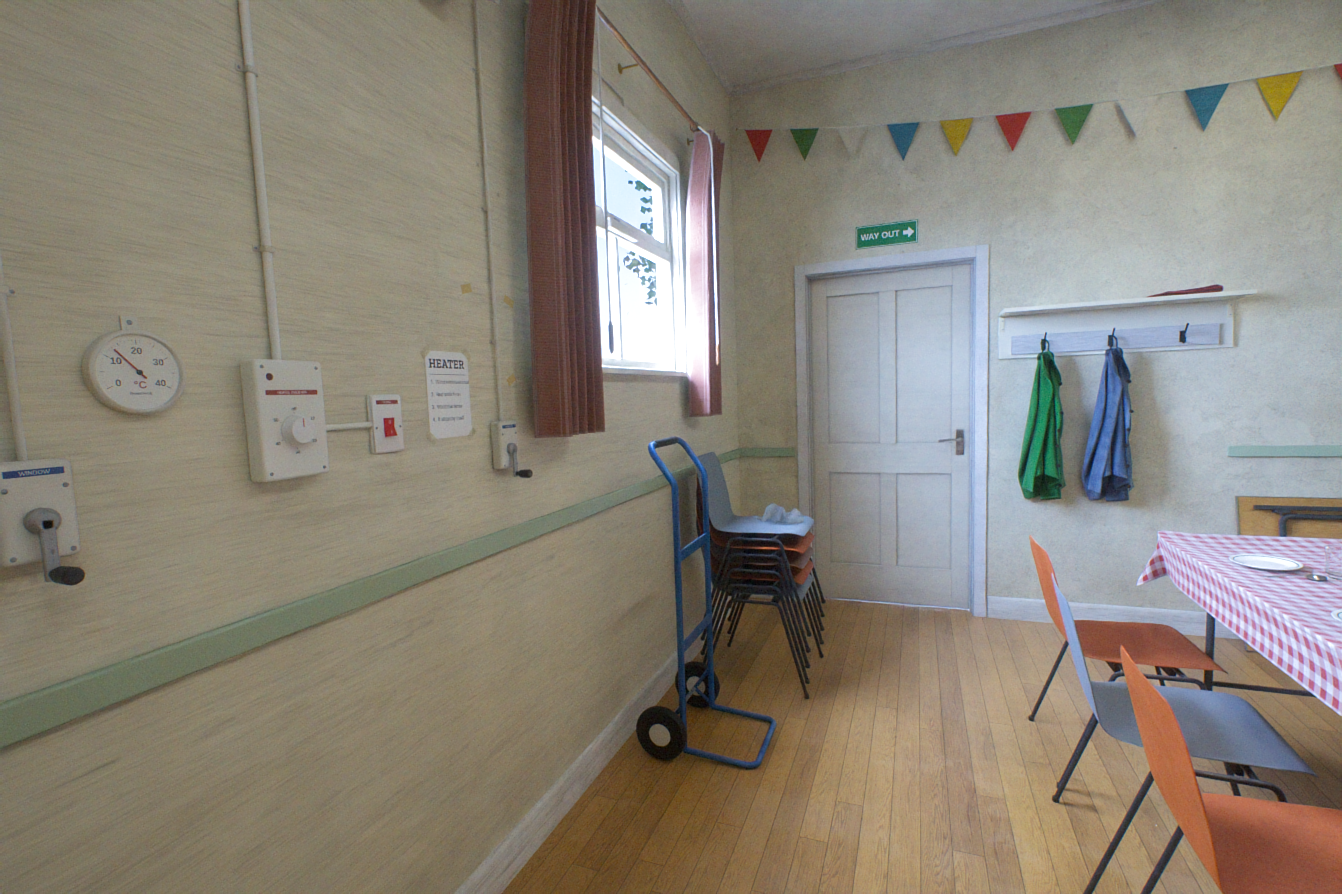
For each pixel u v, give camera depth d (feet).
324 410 4.006
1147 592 10.875
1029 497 11.236
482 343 5.465
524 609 6.044
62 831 2.775
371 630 4.349
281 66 3.738
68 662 2.796
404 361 4.632
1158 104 10.168
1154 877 4.700
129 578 3.013
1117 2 10.150
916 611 12.273
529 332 6.129
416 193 4.746
